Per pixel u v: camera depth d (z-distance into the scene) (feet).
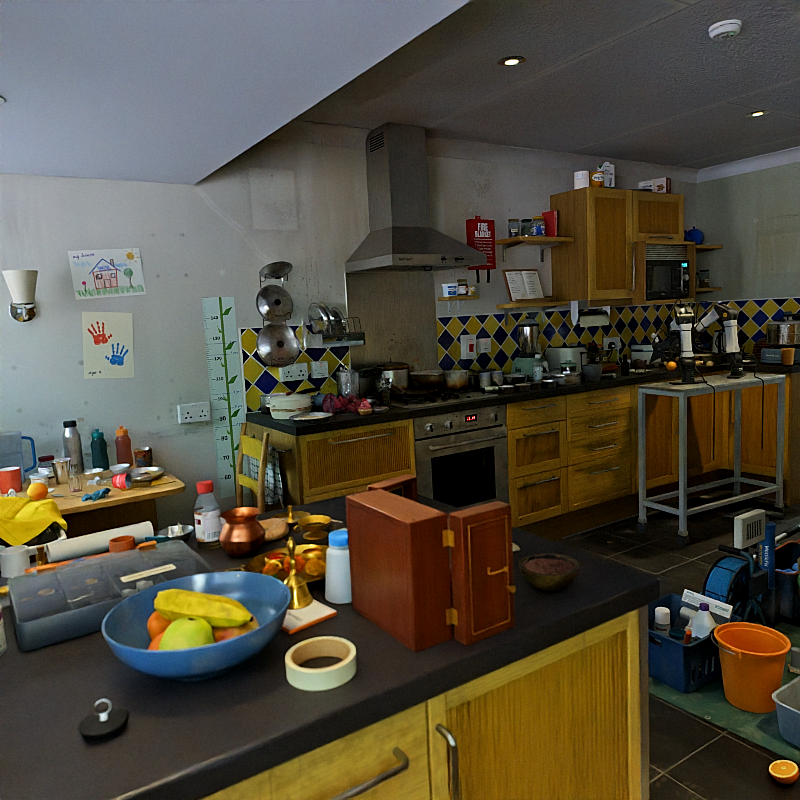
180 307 10.405
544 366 13.533
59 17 4.623
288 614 3.414
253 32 5.015
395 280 12.476
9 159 8.316
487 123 11.708
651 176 16.251
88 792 2.211
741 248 16.477
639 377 13.473
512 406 11.698
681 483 12.065
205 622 2.851
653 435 13.960
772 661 7.097
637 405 13.569
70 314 9.573
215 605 2.894
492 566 3.077
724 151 14.975
